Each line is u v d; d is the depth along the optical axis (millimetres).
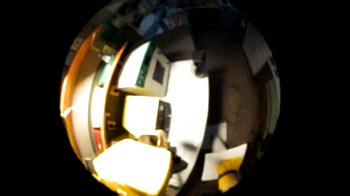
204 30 1377
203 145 897
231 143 668
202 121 408
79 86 192
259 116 454
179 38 714
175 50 963
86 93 262
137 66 335
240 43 793
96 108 238
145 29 705
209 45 1232
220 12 494
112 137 450
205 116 407
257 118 479
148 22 702
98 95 254
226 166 162
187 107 476
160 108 413
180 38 711
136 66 341
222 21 765
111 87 483
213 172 218
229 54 972
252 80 656
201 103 438
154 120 374
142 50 370
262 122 359
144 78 358
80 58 117
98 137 211
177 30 588
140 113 436
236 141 627
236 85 854
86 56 193
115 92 494
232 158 195
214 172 214
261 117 410
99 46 276
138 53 385
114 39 364
